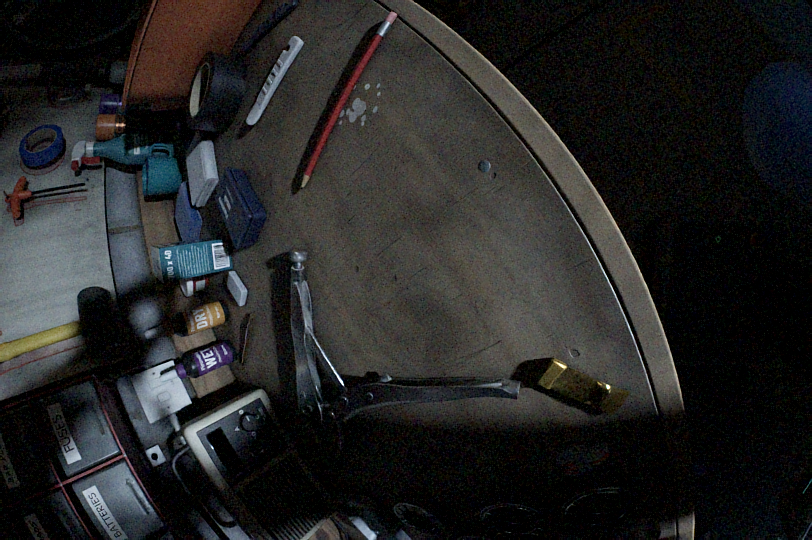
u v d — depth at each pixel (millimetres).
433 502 228
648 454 118
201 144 310
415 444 226
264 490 272
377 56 169
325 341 258
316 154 210
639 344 120
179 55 218
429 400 189
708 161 510
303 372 267
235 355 398
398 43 158
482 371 178
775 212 359
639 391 121
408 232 187
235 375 434
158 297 396
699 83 440
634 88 600
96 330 223
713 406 579
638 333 119
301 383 275
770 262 293
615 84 634
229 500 233
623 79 612
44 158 200
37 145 198
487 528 197
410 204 182
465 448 198
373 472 273
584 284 134
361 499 280
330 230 225
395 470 251
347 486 317
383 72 170
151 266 398
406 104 167
